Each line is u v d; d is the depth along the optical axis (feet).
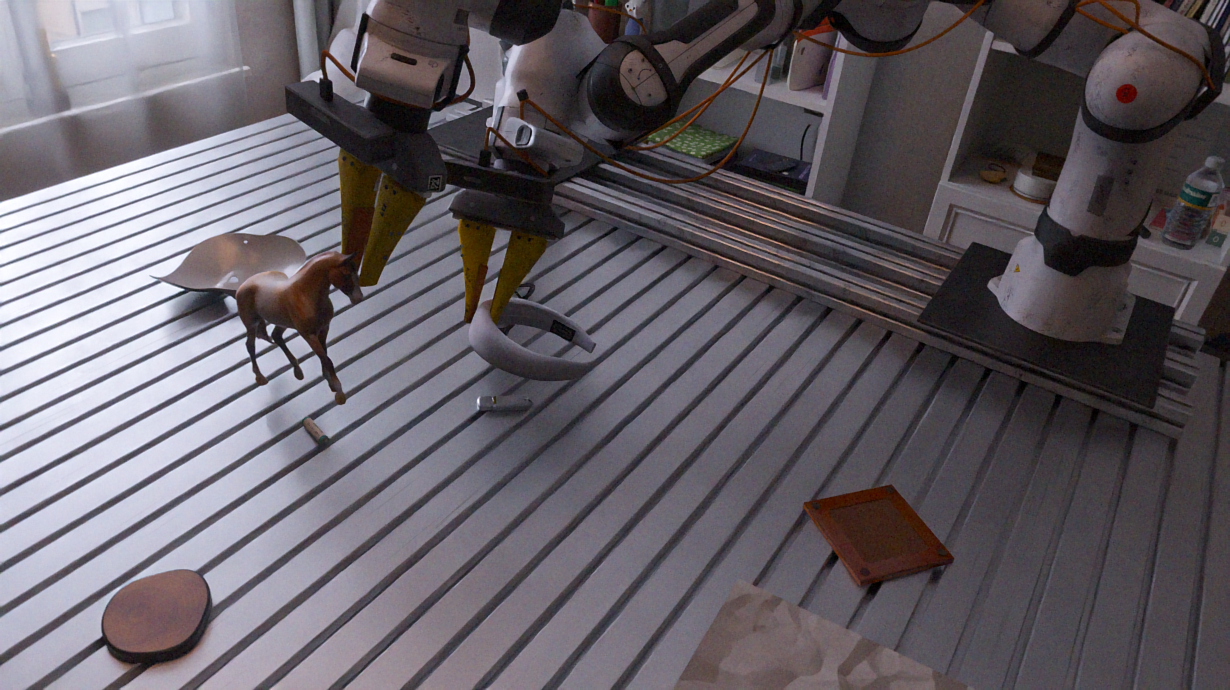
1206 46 3.327
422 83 2.387
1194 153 6.466
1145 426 3.613
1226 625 2.781
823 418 3.517
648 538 2.870
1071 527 3.091
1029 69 6.908
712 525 2.944
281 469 2.974
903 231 4.633
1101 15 3.444
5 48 6.807
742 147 8.472
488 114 5.413
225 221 4.335
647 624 2.590
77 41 6.987
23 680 2.258
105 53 7.480
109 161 7.561
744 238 4.397
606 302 4.038
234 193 4.587
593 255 4.389
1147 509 3.205
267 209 4.476
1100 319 3.798
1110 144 3.368
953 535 3.063
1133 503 3.225
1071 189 3.624
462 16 2.522
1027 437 3.495
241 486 2.892
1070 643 2.670
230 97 8.377
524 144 3.207
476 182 3.220
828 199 7.778
